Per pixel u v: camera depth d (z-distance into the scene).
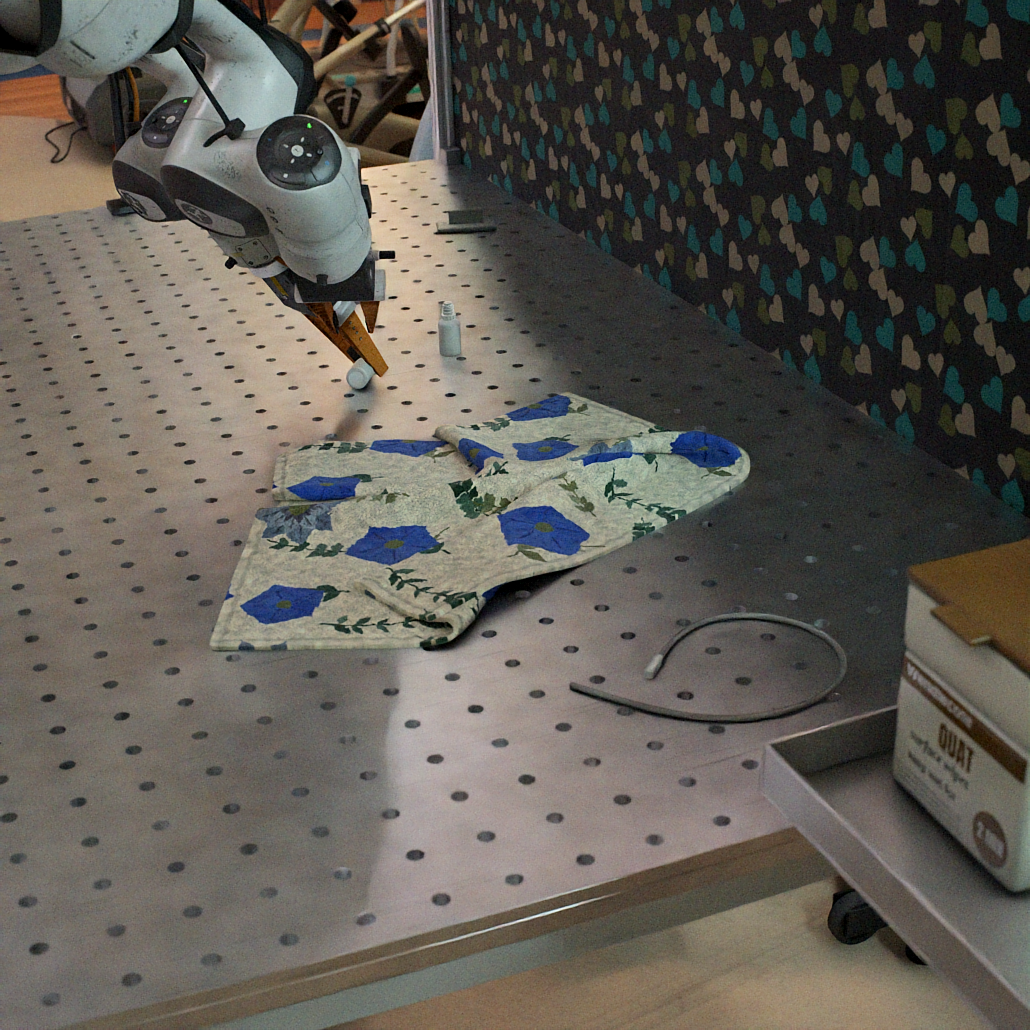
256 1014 1.005
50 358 1.977
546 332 1.987
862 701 1.231
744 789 1.137
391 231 2.405
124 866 1.081
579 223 2.342
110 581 1.449
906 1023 2.035
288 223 1.421
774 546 1.464
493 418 1.741
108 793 1.157
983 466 1.548
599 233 2.284
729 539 1.480
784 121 1.765
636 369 1.866
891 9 1.536
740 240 1.912
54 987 0.972
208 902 1.045
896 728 0.965
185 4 1.308
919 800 0.952
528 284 2.157
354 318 1.791
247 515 1.560
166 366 1.933
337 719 1.237
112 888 1.060
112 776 1.176
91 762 1.193
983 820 0.888
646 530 1.493
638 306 2.063
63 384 1.895
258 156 1.376
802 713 1.220
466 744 1.201
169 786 1.164
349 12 5.607
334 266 1.507
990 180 1.451
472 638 1.339
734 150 1.882
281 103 1.447
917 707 0.936
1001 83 1.406
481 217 2.395
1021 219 1.420
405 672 1.295
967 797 0.900
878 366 1.688
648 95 2.059
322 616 1.371
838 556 1.443
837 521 1.504
